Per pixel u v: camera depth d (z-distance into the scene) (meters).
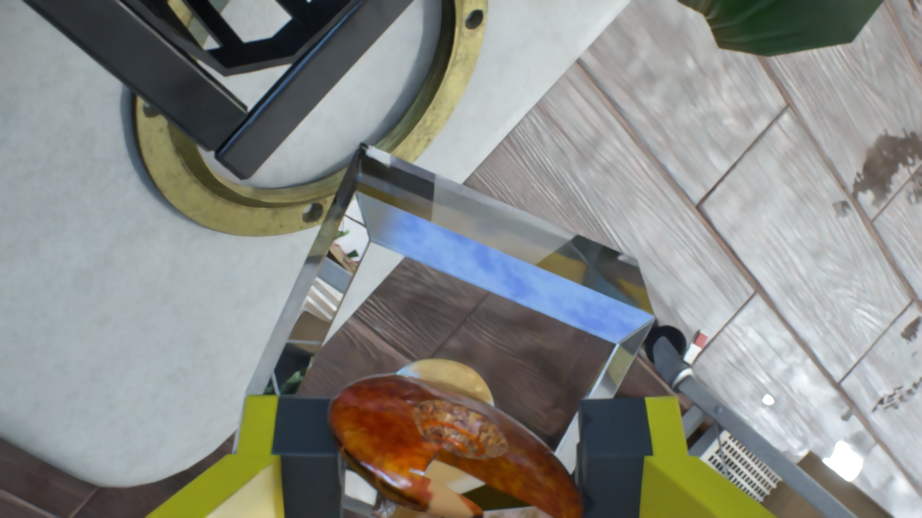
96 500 1.717
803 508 2.173
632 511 0.261
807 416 2.475
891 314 2.462
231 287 0.590
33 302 0.543
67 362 0.565
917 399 2.658
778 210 2.146
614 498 0.260
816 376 2.428
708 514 0.244
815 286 2.295
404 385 0.263
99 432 0.590
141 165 0.539
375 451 0.246
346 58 0.475
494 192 1.818
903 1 2.067
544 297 0.273
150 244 0.559
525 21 0.604
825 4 0.339
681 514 0.251
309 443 0.258
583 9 0.618
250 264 0.590
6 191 0.514
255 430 0.260
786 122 2.057
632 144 1.909
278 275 0.601
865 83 2.111
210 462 1.785
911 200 2.325
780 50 0.332
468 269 0.270
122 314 0.568
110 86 0.516
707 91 1.936
